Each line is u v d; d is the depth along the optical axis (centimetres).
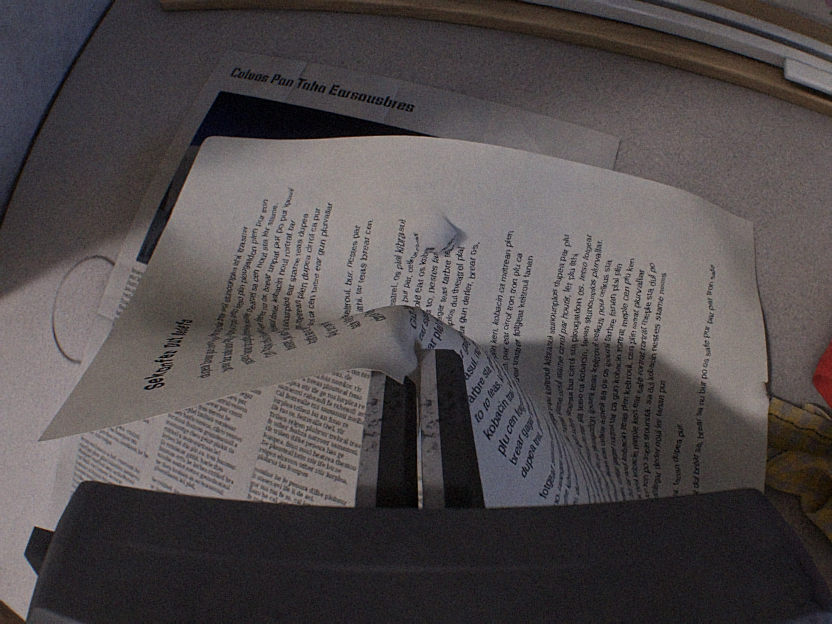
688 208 26.9
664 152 29.7
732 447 24.8
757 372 26.0
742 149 30.5
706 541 6.4
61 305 22.8
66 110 25.7
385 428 9.4
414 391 11.0
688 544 6.4
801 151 31.2
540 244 25.2
